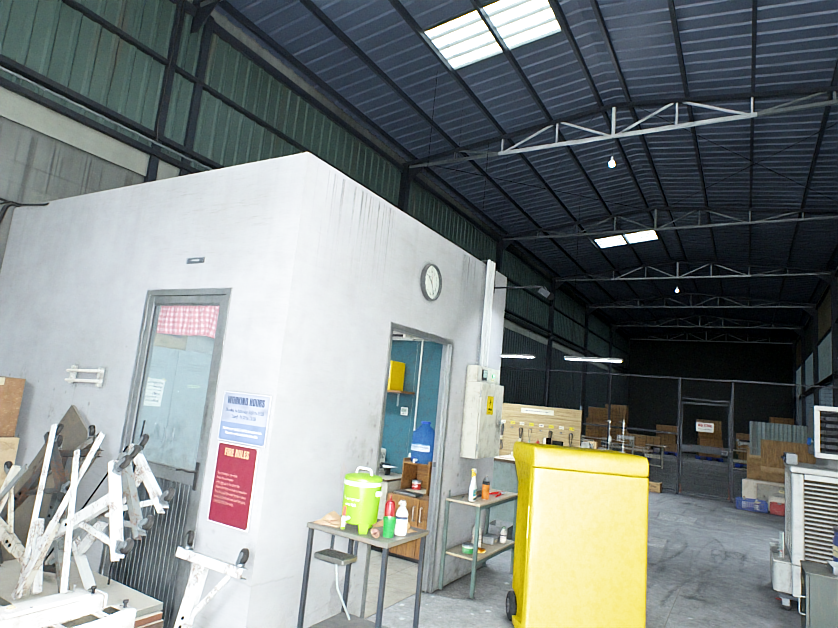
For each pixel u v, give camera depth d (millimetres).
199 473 3230
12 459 4150
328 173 3412
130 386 3712
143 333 3750
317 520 3223
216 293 3437
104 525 3214
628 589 3734
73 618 2018
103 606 2251
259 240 3334
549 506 3800
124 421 3677
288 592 3130
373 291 3829
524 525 3992
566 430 9908
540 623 3673
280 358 3075
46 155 5462
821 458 5389
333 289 3459
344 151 9472
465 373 5089
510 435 10414
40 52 5408
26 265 4774
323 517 3296
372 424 3826
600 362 26074
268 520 2996
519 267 16764
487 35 7685
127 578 3410
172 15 6632
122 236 4097
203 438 3273
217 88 7214
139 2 6275
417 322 4343
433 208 12186
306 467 3254
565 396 21111
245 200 3465
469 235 13735
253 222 3390
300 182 3244
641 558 3771
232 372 3248
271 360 3107
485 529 5471
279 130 8173
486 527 5469
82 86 5747
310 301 3277
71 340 4196
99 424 3823
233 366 3253
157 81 6481
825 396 17433
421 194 11703
